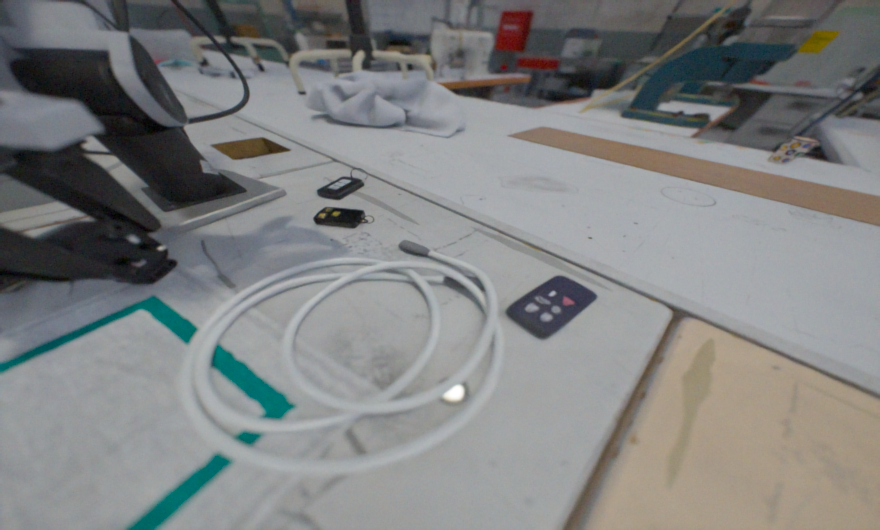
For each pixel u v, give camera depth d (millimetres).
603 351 192
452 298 225
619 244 315
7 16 3441
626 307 225
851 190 469
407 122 677
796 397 172
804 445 151
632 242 319
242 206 311
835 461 146
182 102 733
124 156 249
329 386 164
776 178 499
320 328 197
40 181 168
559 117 838
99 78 207
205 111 669
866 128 979
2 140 112
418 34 2669
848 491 136
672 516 126
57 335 182
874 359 208
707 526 124
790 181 490
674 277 273
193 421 140
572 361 185
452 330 200
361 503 125
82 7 210
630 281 258
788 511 129
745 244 326
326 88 606
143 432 141
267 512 120
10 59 196
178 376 158
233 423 141
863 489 137
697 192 440
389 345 188
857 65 1889
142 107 224
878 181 516
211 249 260
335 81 644
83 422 144
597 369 181
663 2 3761
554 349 192
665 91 848
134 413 148
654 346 198
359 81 593
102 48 213
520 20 4785
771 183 479
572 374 178
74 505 119
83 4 211
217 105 745
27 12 200
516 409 159
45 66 198
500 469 137
